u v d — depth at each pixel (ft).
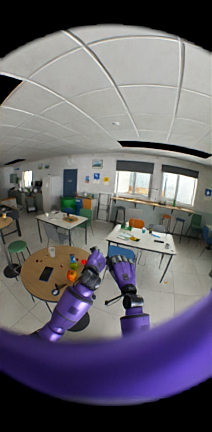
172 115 3.318
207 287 5.132
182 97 1.945
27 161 17.329
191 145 5.892
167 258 8.707
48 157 15.878
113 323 3.772
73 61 0.918
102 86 2.179
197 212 11.369
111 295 5.382
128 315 1.319
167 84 1.591
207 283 5.467
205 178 10.046
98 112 4.021
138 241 6.496
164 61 0.711
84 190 15.855
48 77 1.328
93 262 1.998
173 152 8.774
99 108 3.661
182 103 2.265
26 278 2.104
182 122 3.572
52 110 3.410
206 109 1.947
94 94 2.634
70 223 8.146
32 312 3.440
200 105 1.915
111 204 14.764
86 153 14.077
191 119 3.063
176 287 5.717
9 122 3.190
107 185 14.513
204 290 4.971
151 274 7.016
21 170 20.373
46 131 5.764
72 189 16.533
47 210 16.614
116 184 14.466
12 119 3.044
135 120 4.548
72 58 0.793
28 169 19.331
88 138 8.030
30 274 2.263
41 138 6.942
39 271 2.444
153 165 11.862
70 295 1.285
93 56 0.832
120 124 5.238
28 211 15.656
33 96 2.033
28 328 2.547
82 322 3.622
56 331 0.998
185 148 6.729
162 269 7.454
